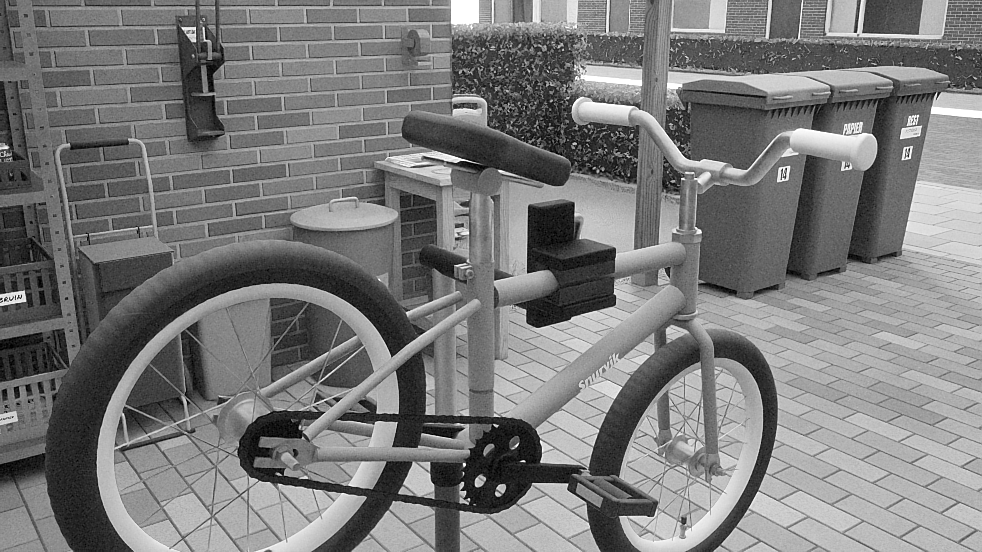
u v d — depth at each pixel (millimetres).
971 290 4568
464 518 2545
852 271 4893
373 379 924
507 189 3487
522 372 3553
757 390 1397
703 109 4355
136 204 3142
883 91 4546
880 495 2661
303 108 3419
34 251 2910
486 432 1045
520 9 10022
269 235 3461
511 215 6200
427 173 3378
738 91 4138
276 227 3475
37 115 2501
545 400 1129
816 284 4667
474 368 1056
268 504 2619
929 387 3410
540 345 3836
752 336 3944
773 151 1122
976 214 6216
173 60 3099
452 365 1409
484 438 1045
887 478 2757
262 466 861
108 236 3116
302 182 3489
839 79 4440
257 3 3222
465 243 5474
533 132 7828
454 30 7127
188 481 2745
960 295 4487
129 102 3052
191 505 2613
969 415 3179
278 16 3278
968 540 2438
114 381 798
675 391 3378
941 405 3258
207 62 3087
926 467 2822
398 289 3765
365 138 3608
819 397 3325
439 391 1419
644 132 4445
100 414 799
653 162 4454
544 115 7912
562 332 3987
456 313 997
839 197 4646
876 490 2688
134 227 3156
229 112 3256
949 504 2613
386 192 3656
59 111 2929
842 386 3420
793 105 4164
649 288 4605
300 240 3288
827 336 3936
